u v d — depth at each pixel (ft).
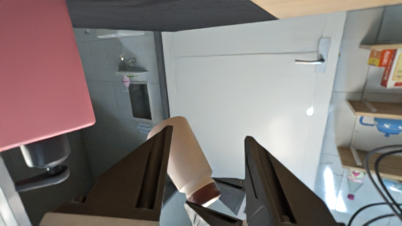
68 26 0.473
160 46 4.538
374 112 2.882
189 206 0.666
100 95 7.084
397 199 3.662
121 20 1.473
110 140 7.698
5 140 0.441
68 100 0.504
